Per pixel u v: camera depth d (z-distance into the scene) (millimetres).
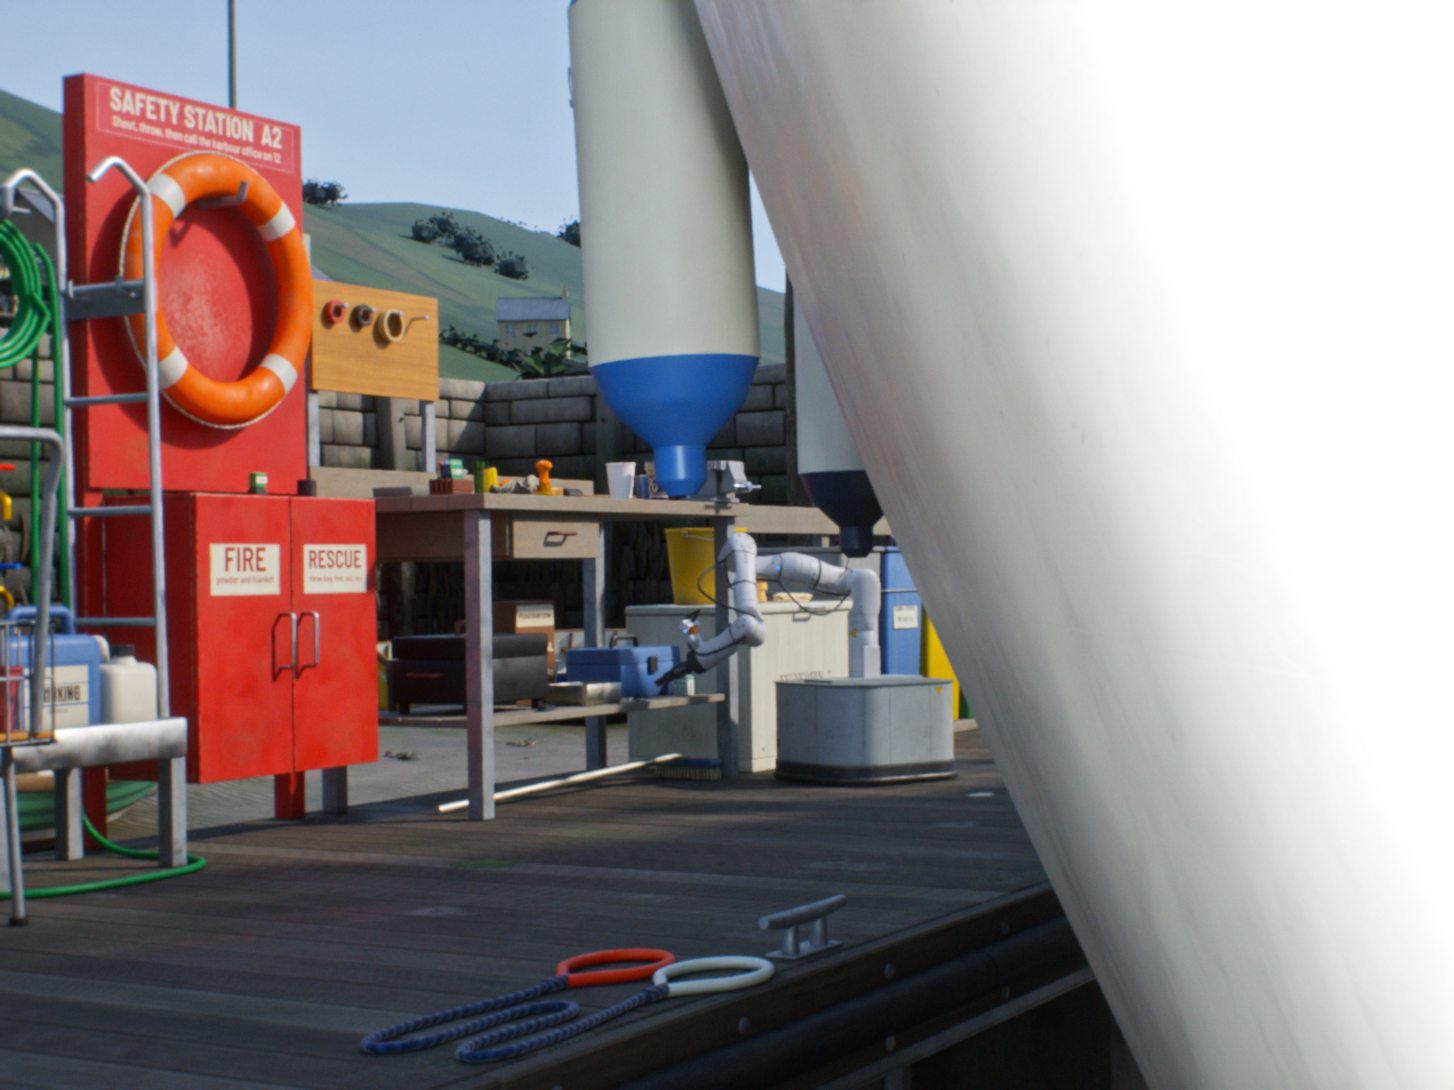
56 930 4095
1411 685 175
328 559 5634
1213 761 257
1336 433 172
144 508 5174
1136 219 204
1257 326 181
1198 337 197
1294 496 187
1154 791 318
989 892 4389
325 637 5620
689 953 3736
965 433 389
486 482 6372
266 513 5438
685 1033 3211
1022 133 237
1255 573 206
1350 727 194
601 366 1836
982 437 367
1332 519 180
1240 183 173
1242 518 204
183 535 5249
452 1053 2981
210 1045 3056
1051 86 218
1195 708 256
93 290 5234
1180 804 296
